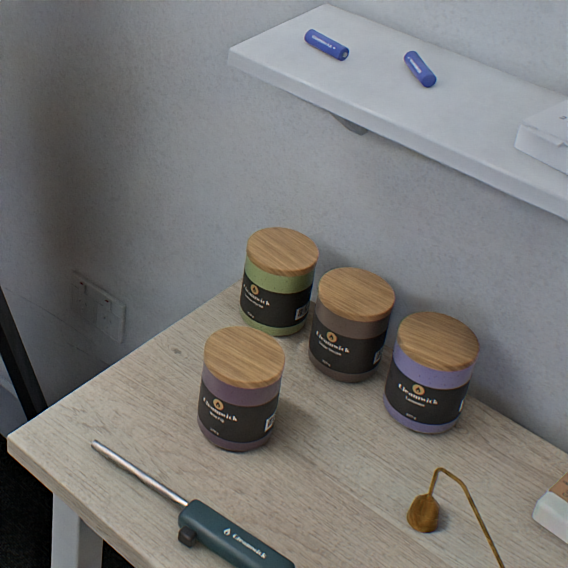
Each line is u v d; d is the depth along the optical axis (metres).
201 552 1.001
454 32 1.083
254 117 1.325
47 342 1.862
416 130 0.955
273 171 1.332
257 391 1.060
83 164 1.615
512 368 1.168
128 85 1.479
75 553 1.166
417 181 1.177
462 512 1.047
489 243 1.136
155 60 1.422
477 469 1.093
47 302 1.819
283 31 1.121
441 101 1.001
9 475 1.987
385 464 1.096
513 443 1.124
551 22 1.006
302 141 1.280
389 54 1.081
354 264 1.285
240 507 1.046
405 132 0.962
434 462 1.100
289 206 1.331
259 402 1.069
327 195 1.280
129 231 1.587
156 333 1.621
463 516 1.043
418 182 1.177
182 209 1.482
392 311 1.266
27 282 1.845
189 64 1.378
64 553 1.184
